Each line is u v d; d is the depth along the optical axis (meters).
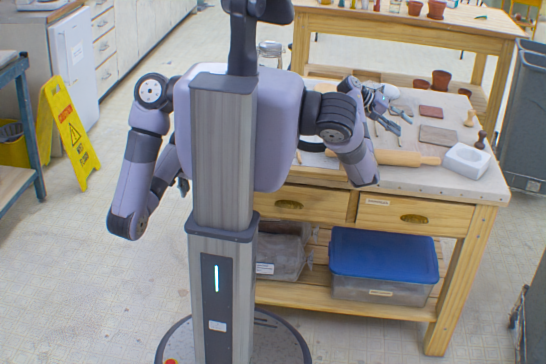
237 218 1.211
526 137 2.803
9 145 2.842
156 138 1.315
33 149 2.638
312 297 2.052
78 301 2.226
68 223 2.681
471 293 2.394
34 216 2.709
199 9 6.156
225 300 1.334
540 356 1.712
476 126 2.019
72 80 3.122
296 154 1.735
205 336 1.425
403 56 5.182
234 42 1.175
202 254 1.266
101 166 3.165
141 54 4.425
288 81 1.219
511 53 3.264
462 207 1.675
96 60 3.543
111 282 2.344
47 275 2.344
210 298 1.341
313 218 1.772
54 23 2.898
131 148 1.307
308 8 3.261
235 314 1.357
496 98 3.445
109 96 4.025
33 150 2.640
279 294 2.058
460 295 1.882
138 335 2.097
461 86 3.929
